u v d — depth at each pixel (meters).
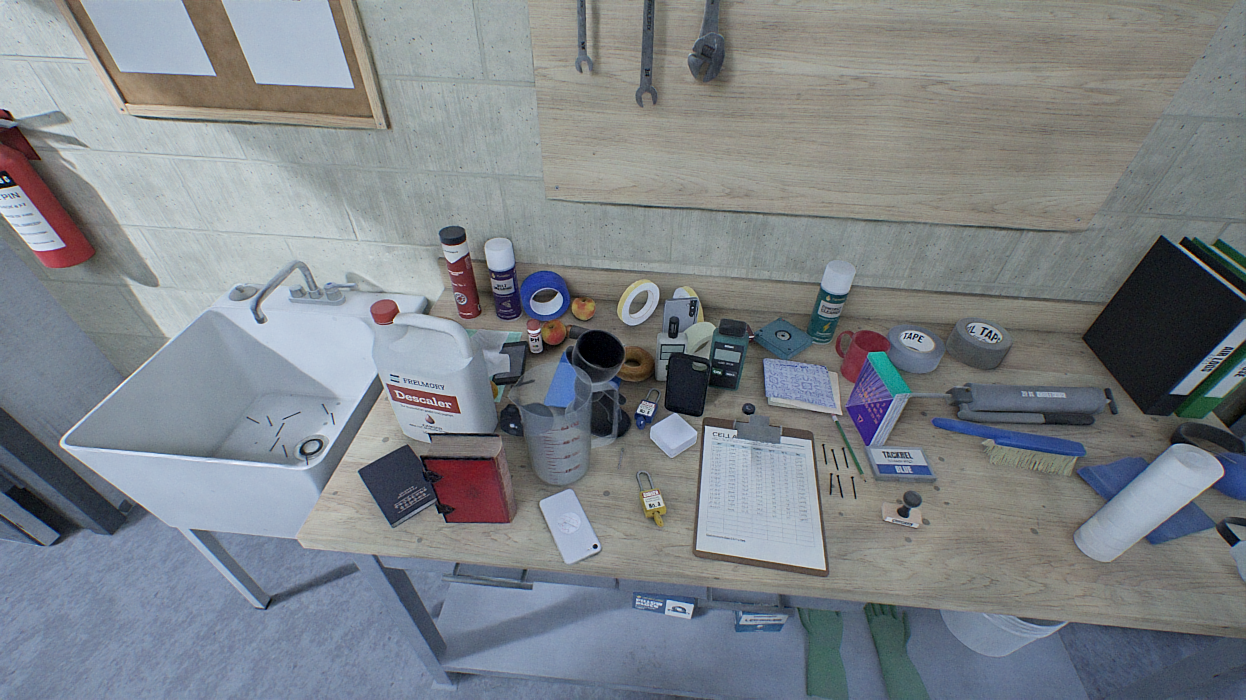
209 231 1.432
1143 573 0.907
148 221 1.428
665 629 1.522
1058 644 1.516
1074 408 1.142
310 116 1.178
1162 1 0.915
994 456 1.061
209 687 1.539
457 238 1.215
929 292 1.348
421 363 0.918
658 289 1.345
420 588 1.762
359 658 1.604
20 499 1.969
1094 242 1.237
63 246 1.382
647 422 1.126
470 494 0.887
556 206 1.295
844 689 1.410
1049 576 0.900
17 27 1.127
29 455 1.605
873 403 1.060
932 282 1.345
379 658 1.605
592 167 1.199
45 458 1.648
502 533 0.935
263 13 1.055
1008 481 1.040
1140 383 1.193
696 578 0.894
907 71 1.019
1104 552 0.905
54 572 1.773
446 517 0.934
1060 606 0.863
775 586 0.889
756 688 1.417
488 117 1.167
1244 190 1.131
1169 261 1.146
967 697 1.413
